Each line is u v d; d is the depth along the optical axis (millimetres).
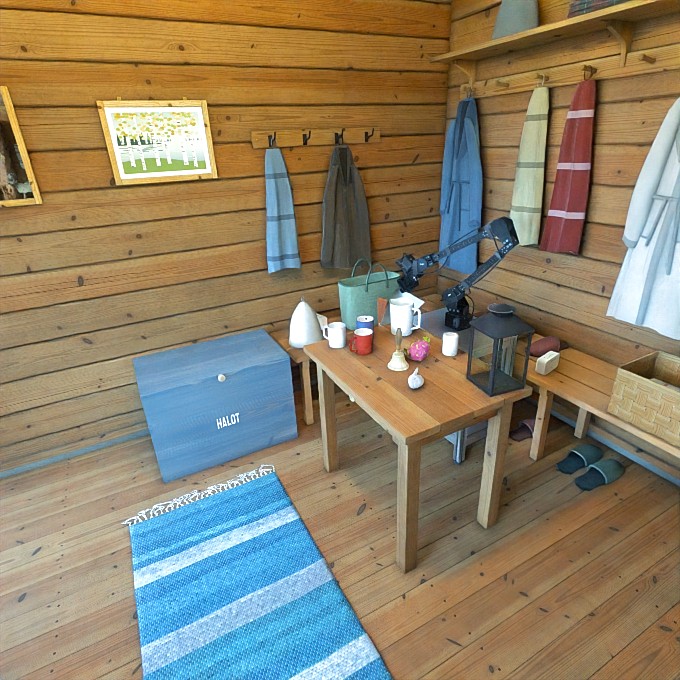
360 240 2572
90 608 1535
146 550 1740
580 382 1925
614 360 2067
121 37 1811
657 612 1436
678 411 1471
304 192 2410
